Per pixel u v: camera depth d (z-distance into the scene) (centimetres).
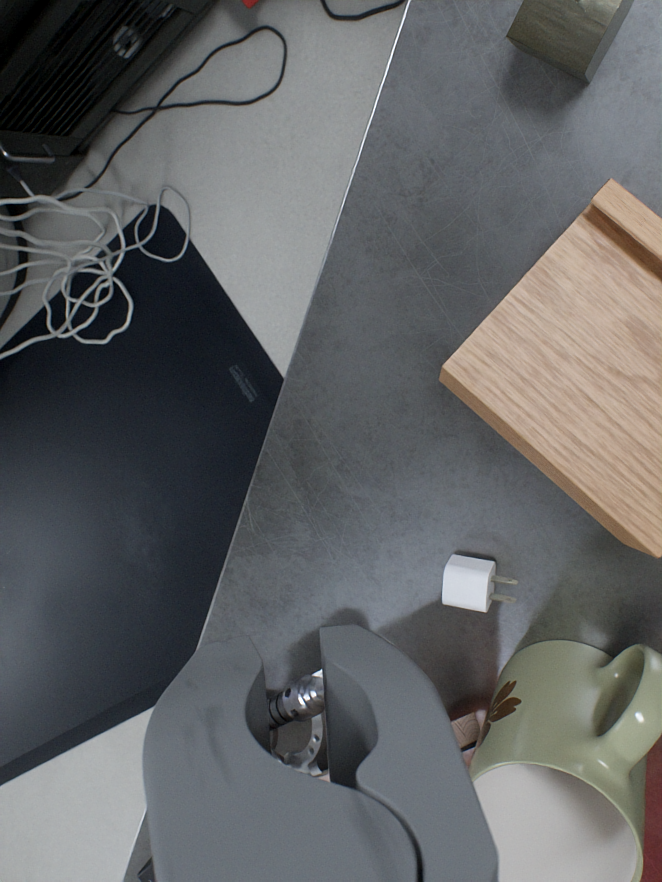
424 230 47.4
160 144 149.1
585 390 41.4
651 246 39.6
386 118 46.5
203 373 157.3
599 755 40.3
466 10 43.4
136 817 200.8
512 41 40.2
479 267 46.7
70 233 162.0
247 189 144.8
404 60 45.3
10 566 192.5
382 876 14.1
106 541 178.6
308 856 14.6
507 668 51.4
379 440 52.1
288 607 58.4
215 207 148.2
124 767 197.6
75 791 207.1
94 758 200.9
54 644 193.8
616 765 40.0
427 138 45.9
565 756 40.3
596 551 48.5
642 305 41.4
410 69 45.3
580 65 38.4
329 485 54.4
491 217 45.7
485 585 48.8
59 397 172.9
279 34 134.7
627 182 42.6
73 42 137.8
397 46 45.2
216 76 141.4
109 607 183.6
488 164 45.1
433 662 55.0
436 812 15.5
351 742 21.1
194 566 170.9
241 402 155.7
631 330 41.4
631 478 40.9
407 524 52.9
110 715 193.4
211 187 147.5
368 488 53.3
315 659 58.7
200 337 155.4
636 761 39.9
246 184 144.7
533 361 41.8
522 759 40.4
